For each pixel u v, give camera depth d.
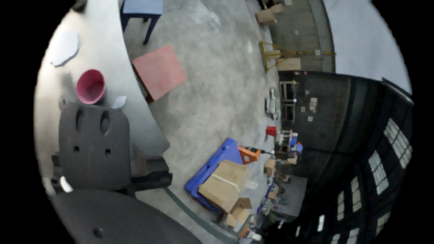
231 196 1.121
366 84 2.103
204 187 1.243
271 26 3.753
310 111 4.988
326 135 4.917
